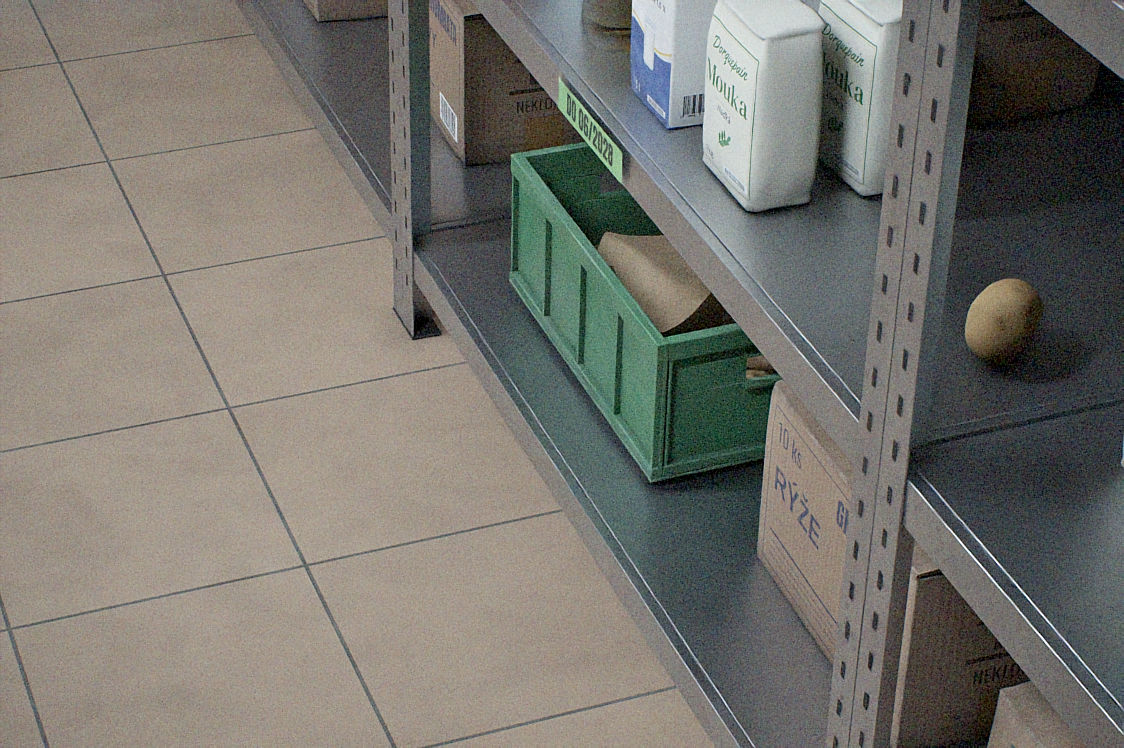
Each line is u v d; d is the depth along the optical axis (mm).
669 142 2144
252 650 2426
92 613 2468
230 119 3337
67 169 3214
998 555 1670
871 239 2014
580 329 2570
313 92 3148
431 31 3023
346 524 2597
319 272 3015
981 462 1759
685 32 2114
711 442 2460
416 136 2789
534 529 2597
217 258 3037
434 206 2913
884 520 1782
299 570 2532
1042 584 1644
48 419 2745
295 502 2627
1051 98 2193
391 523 2601
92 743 2311
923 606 2050
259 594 2498
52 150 3255
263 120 3336
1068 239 2020
